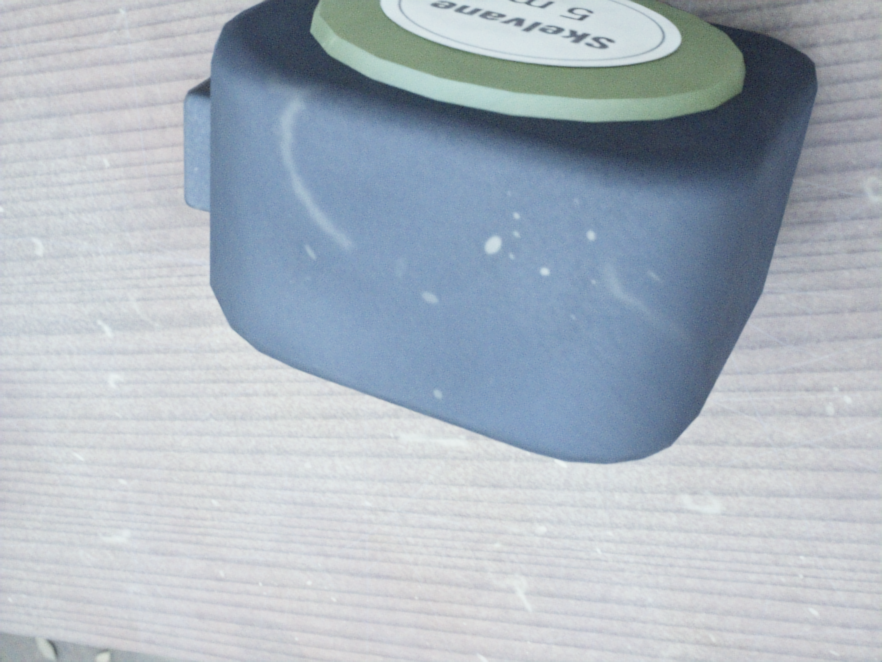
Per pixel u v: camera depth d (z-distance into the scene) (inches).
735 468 8.34
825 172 7.20
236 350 9.90
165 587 11.65
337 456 9.92
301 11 6.30
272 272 5.90
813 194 7.29
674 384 5.54
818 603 8.52
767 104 5.81
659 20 6.39
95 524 11.70
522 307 5.34
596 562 9.23
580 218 5.04
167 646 12.04
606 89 5.40
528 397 5.53
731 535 8.59
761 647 8.90
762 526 8.45
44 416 11.33
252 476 10.46
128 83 9.19
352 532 10.23
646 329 5.28
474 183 5.17
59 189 9.98
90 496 11.54
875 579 8.24
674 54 5.92
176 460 10.79
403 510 9.86
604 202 4.97
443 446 9.39
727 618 8.92
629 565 9.10
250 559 10.94
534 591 9.63
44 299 10.63
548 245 5.15
